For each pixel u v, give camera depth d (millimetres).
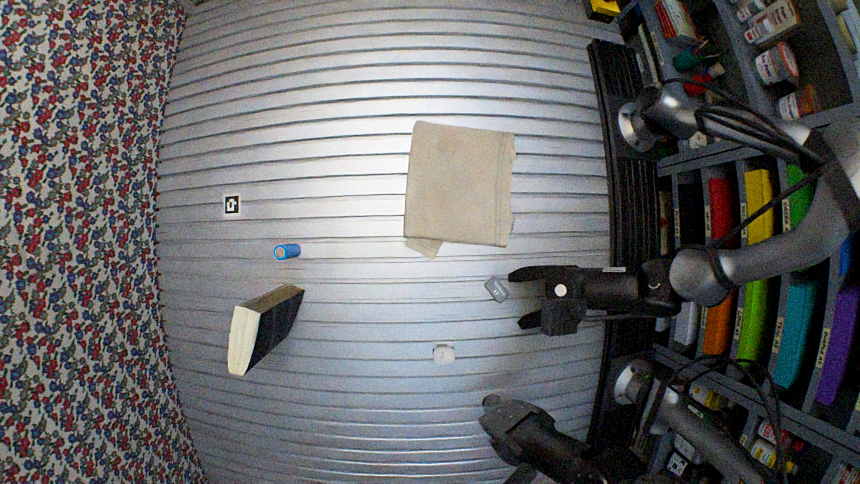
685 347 874
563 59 536
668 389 354
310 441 527
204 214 527
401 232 527
